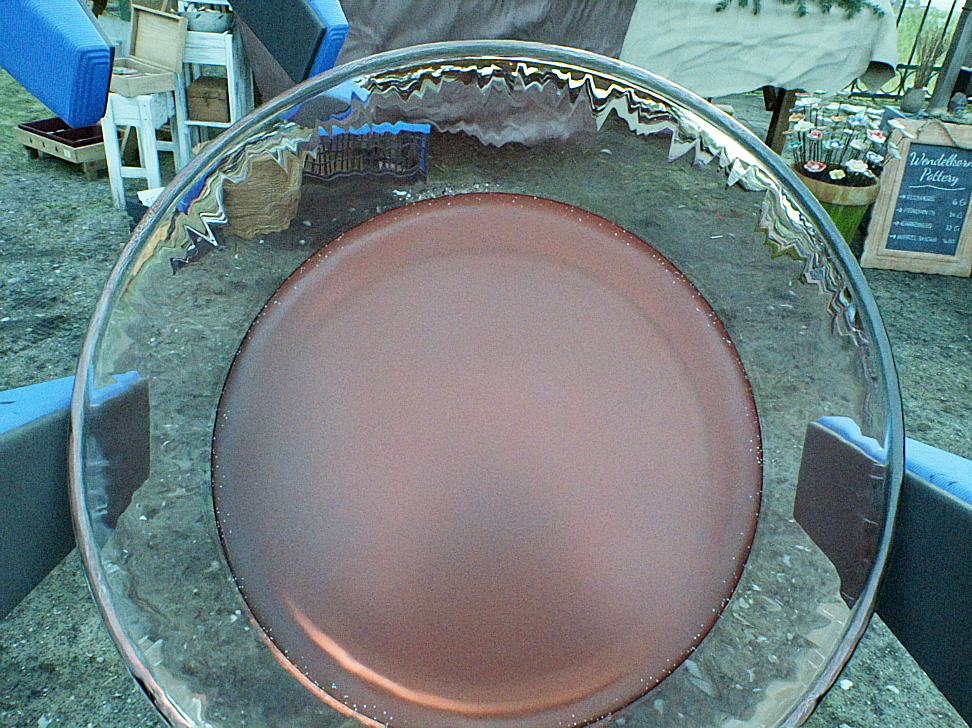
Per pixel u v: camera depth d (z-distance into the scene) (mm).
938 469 79
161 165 3187
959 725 1285
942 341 2467
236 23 2845
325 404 112
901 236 2887
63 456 80
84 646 1264
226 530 107
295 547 108
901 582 79
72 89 111
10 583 72
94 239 2545
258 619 104
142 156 2991
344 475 110
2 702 1171
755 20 2953
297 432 111
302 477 110
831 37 3012
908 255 2898
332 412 112
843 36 3014
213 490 108
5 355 1941
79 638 1276
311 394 113
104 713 1171
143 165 3008
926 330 2524
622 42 2922
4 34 111
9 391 83
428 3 2764
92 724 1155
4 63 115
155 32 2734
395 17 2765
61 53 107
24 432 73
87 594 1352
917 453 84
